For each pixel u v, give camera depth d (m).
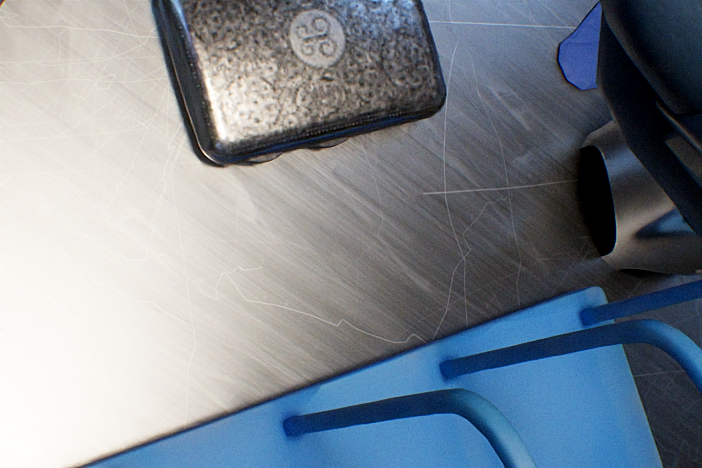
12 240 0.430
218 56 0.448
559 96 0.518
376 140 0.485
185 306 0.448
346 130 0.466
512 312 0.494
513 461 0.316
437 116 0.496
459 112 0.500
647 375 0.511
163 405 0.440
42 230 0.434
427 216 0.488
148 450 0.417
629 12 0.058
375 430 0.446
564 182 0.512
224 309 0.453
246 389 0.451
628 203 0.483
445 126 0.497
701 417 0.518
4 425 0.419
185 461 0.421
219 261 0.455
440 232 0.488
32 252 0.432
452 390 0.338
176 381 0.443
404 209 0.485
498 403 0.465
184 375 0.444
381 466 0.445
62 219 0.437
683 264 0.486
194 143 0.459
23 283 0.429
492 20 0.512
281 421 0.435
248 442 0.430
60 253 0.435
